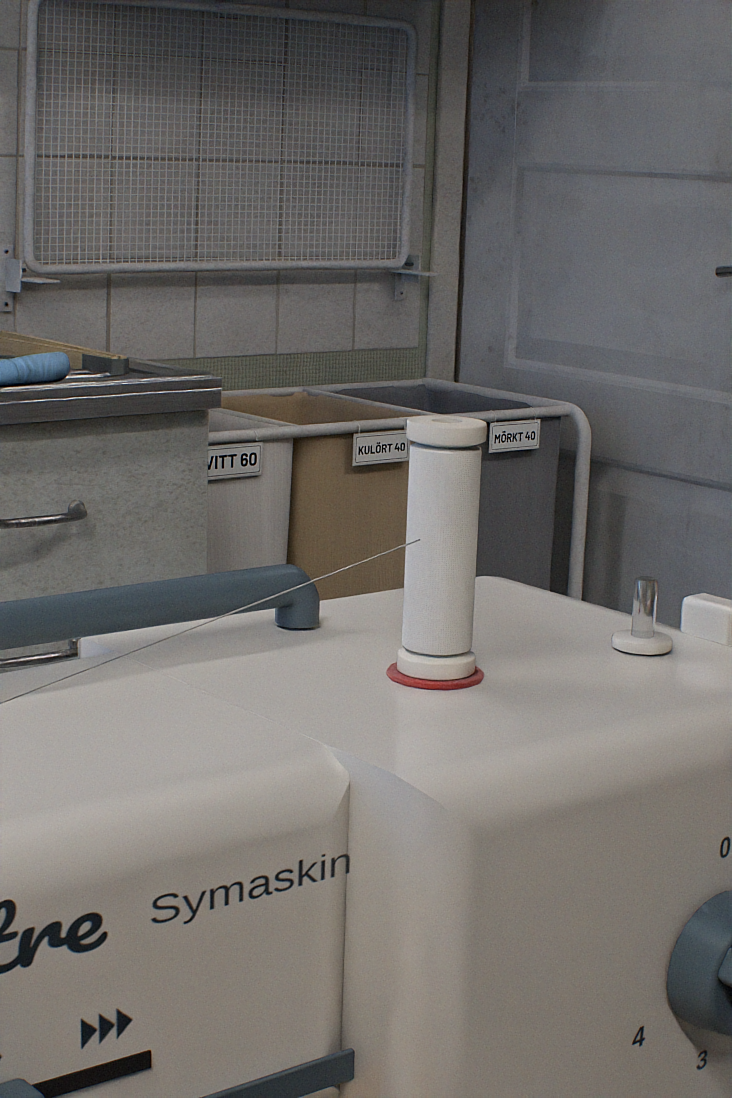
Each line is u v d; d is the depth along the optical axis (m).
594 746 0.368
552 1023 0.367
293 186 2.793
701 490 2.706
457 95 2.948
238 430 2.333
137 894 0.321
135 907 0.321
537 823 0.352
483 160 2.970
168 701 0.382
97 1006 0.320
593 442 2.854
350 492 2.476
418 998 0.348
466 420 0.395
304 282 2.845
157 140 2.622
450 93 2.938
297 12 2.680
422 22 2.886
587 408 2.855
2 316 2.523
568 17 2.785
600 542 2.874
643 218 2.719
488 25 2.920
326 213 2.844
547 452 2.699
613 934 0.374
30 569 1.952
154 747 0.353
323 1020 0.356
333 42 2.747
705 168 2.606
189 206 2.681
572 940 0.366
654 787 0.373
